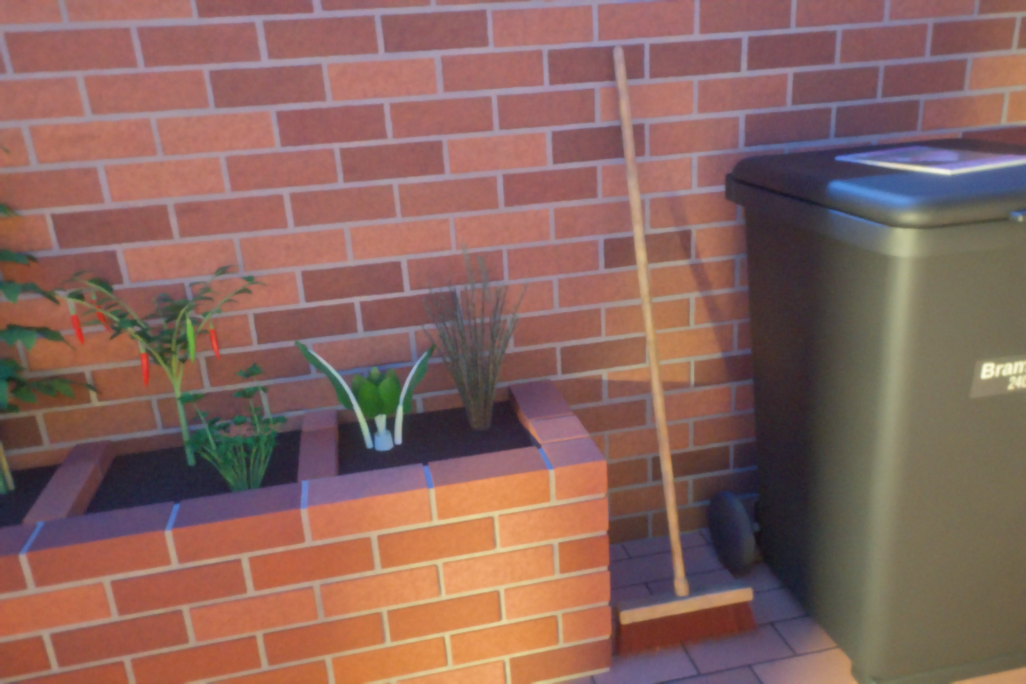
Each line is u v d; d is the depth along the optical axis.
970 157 1.563
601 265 1.971
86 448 1.812
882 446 1.461
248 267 1.799
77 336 1.632
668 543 2.233
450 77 1.763
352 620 1.611
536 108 1.822
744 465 2.243
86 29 1.596
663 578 2.089
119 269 1.744
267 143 1.727
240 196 1.749
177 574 1.501
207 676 1.581
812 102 1.954
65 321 1.755
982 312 1.371
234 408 1.891
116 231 1.720
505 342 1.840
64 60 1.604
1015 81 2.050
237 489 1.645
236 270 1.795
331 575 1.571
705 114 1.908
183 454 1.849
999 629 1.673
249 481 1.713
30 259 1.697
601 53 1.814
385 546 1.574
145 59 1.632
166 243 1.748
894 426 1.434
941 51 1.983
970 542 1.564
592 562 1.689
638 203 1.810
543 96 1.817
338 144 1.758
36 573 1.447
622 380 2.081
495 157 1.837
